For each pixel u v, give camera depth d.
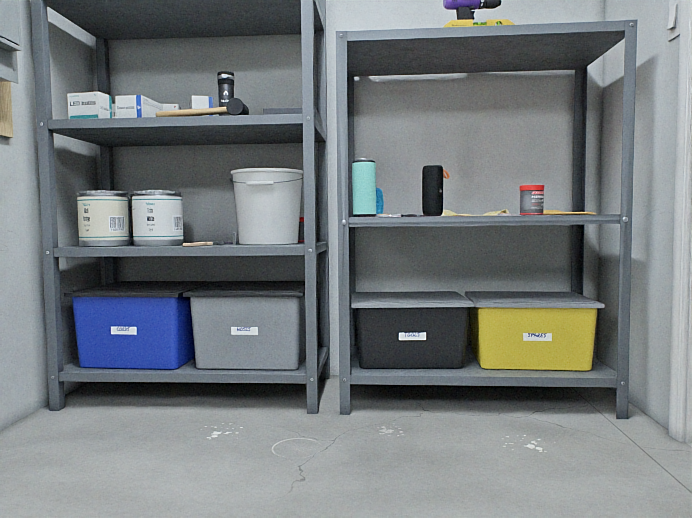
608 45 1.862
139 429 1.742
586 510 1.232
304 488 1.344
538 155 2.213
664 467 1.442
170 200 1.951
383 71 2.145
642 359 1.857
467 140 2.229
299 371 1.898
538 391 2.085
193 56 2.285
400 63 2.039
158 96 2.306
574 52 1.933
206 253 1.857
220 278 2.337
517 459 1.495
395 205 2.265
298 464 1.477
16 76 1.689
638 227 1.879
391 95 2.239
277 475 1.414
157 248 1.868
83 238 1.948
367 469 1.443
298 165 2.283
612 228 2.090
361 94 2.247
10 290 1.800
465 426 1.737
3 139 1.772
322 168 2.222
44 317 1.979
